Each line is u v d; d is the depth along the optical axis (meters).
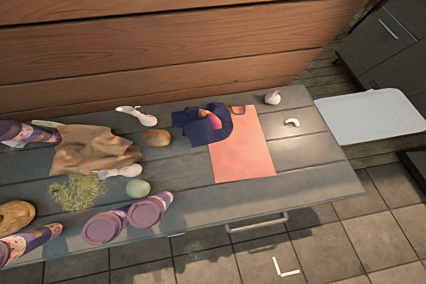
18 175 0.405
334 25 0.358
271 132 0.462
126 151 0.432
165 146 0.441
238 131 0.459
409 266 0.855
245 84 0.581
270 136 0.458
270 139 0.454
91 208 0.381
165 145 0.406
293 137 0.464
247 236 0.891
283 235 0.896
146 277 0.816
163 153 0.433
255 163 0.426
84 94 0.465
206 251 0.861
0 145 0.433
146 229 0.368
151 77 0.437
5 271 0.814
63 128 0.387
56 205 0.382
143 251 0.856
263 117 0.480
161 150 0.436
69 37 0.277
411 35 0.797
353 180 0.417
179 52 0.359
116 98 0.528
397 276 0.838
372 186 1.003
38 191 0.393
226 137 0.445
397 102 0.679
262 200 0.395
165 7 0.254
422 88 0.812
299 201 0.396
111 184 0.402
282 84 0.639
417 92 0.835
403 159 1.039
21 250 0.281
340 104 0.676
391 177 1.026
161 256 0.850
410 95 0.866
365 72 1.068
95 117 0.469
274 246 0.876
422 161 0.916
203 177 0.412
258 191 0.403
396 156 1.077
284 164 0.429
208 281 0.815
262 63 0.462
